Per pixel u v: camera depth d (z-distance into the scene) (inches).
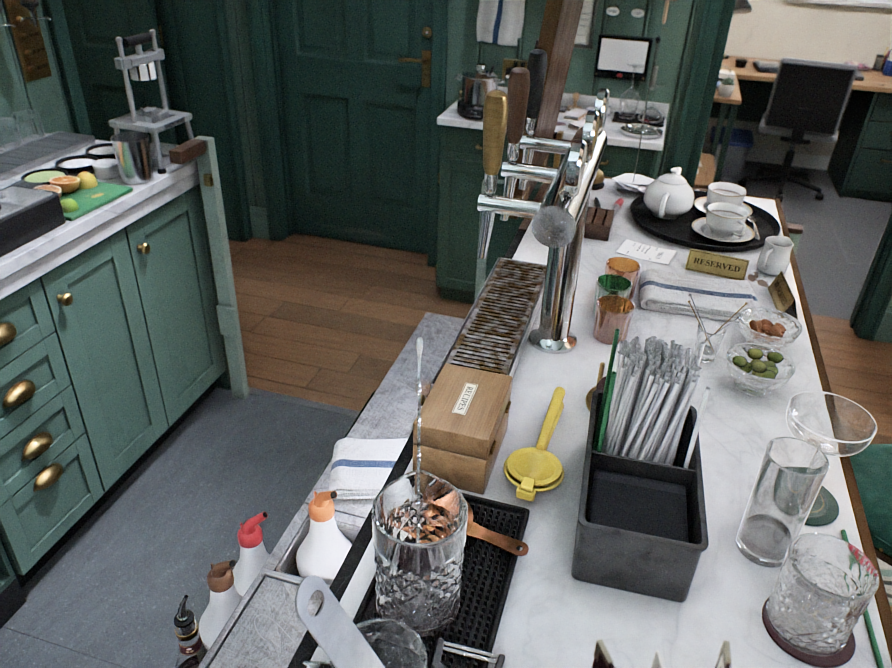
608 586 32.42
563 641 30.15
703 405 32.54
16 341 70.10
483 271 86.47
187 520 89.20
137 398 90.48
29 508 76.15
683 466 34.64
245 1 132.75
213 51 136.53
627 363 33.72
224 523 88.98
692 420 37.06
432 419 36.45
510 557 33.66
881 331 129.53
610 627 30.79
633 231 66.54
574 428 42.04
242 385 108.55
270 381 114.34
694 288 55.72
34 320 72.19
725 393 45.46
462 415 36.80
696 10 113.55
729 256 58.75
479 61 127.07
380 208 152.23
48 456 77.02
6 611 76.02
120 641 74.91
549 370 47.00
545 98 62.79
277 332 126.64
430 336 68.40
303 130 148.54
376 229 155.10
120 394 87.15
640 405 34.02
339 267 148.55
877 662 29.62
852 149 188.45
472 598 31.42
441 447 36.36
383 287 141.91
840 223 177.30
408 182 147.76
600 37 118.07
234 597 45.00
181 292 95.44
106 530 87.43
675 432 34.66
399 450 53.35
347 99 142.17
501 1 118.31
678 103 121.17
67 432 79.14
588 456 34.44
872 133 182.73
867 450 58.94
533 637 30.26
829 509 36.93
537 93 47.26
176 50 138.15
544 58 46.19
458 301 137.98
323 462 98.83
